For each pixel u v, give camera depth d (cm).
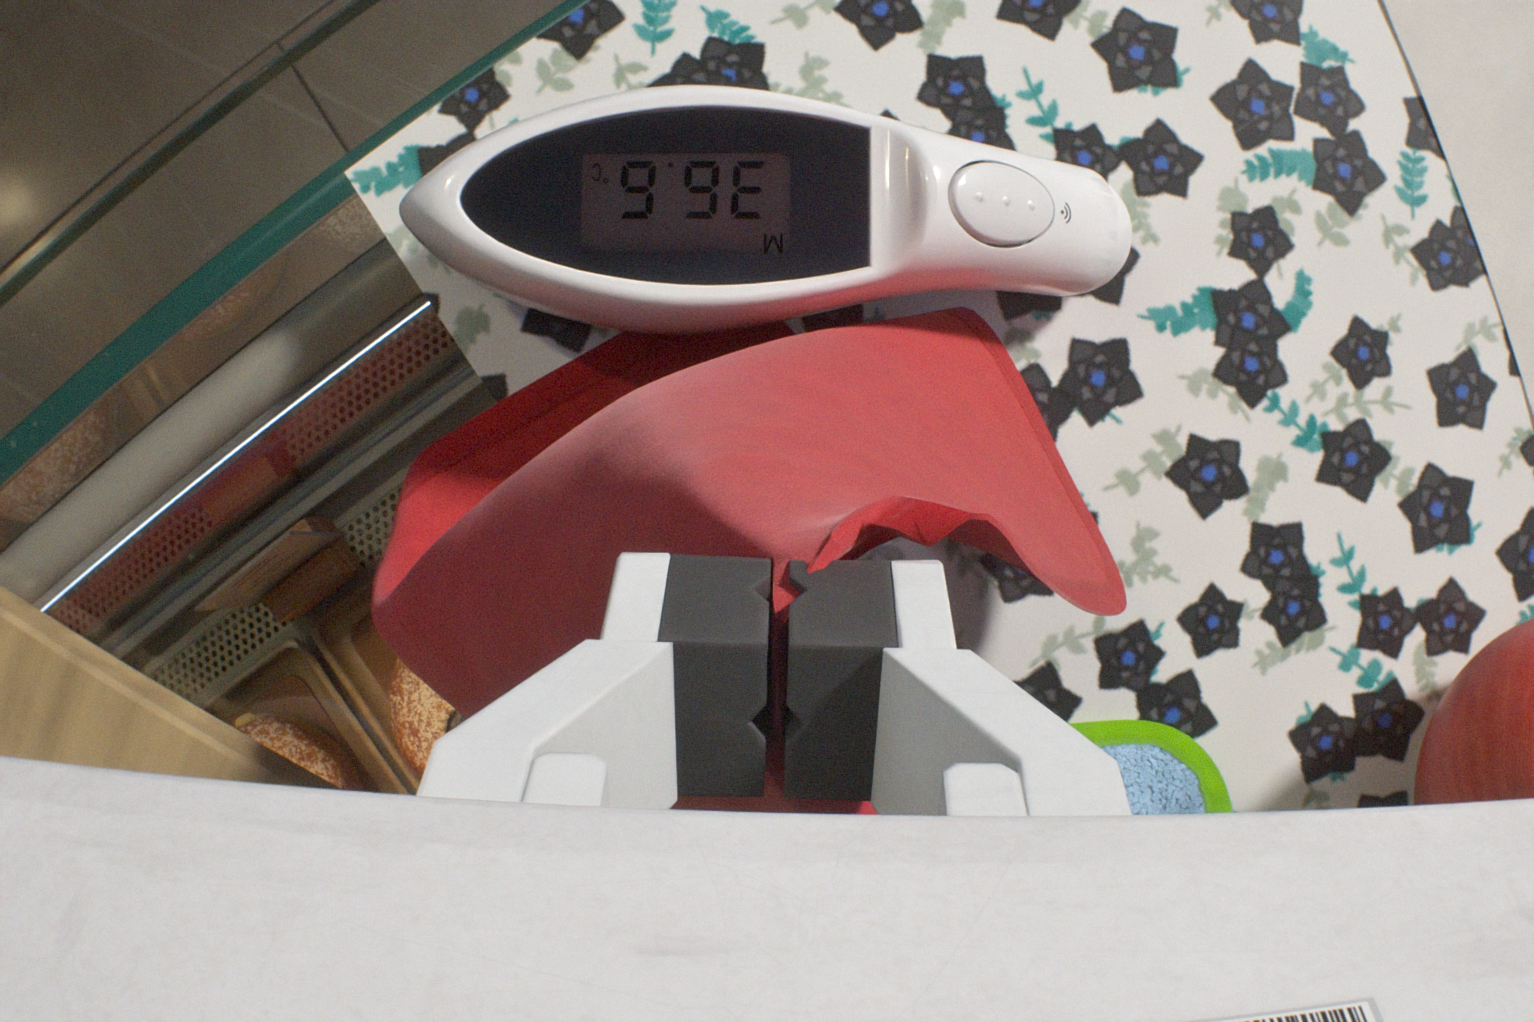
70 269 116.6
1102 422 28.6
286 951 7.5
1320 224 28.5
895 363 24.1
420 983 7.3
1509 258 28.4
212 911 7.7
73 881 7.7
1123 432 28.6
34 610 28.5
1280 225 28.5
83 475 117.2
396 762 57.9
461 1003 7.2
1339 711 28.8
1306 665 28.7
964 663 11.7
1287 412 28.6
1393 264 28.5
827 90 28.4
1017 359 28.5
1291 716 28.8
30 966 7.1
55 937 7.3
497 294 25.9
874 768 12.6
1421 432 28.6
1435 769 24.9
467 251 24.2
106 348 116.8
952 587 28.7
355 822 8.5
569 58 28.3
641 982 7.5
